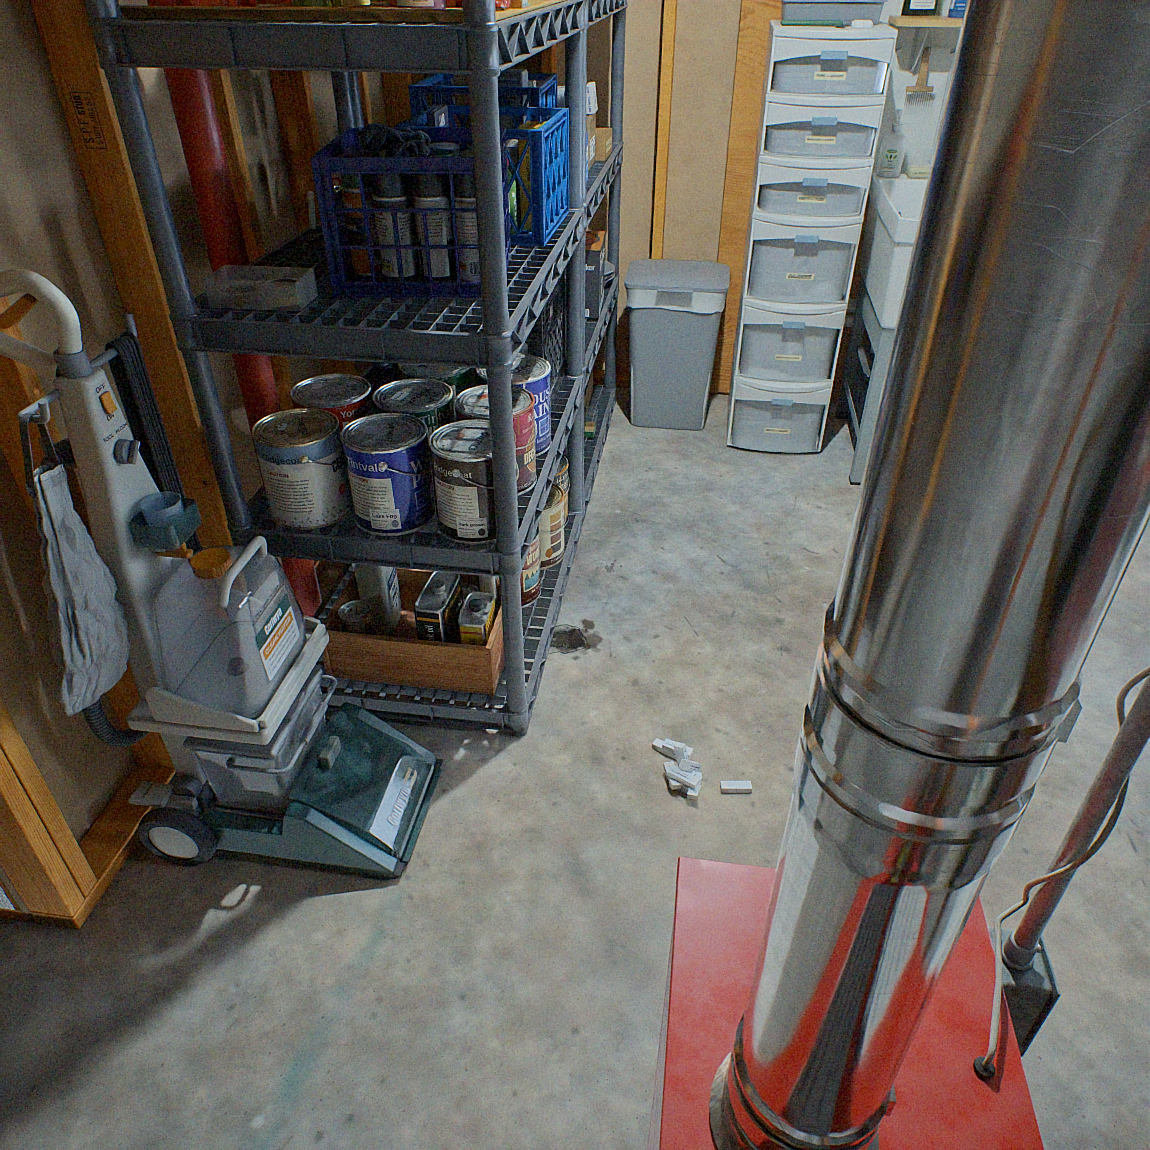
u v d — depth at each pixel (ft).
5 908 5.213
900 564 1.055
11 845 4.807
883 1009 1.516
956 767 1.144
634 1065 4.615
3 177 4.552
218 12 4.184
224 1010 4.850
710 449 10.299
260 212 7.158
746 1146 1.984
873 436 1.084
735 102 9.558
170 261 4.768
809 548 8.601
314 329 4.879
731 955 2.483
